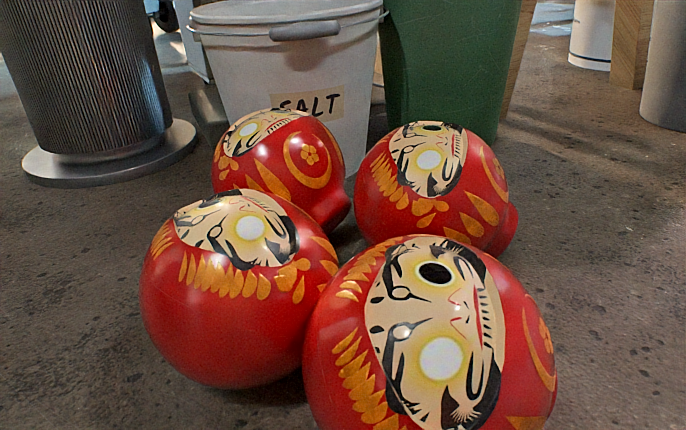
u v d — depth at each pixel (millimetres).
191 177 819
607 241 578
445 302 267
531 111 1000
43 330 504
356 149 764
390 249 304
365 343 264
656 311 470
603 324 460
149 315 352
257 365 345
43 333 499
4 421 406
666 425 364
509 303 273
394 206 458
